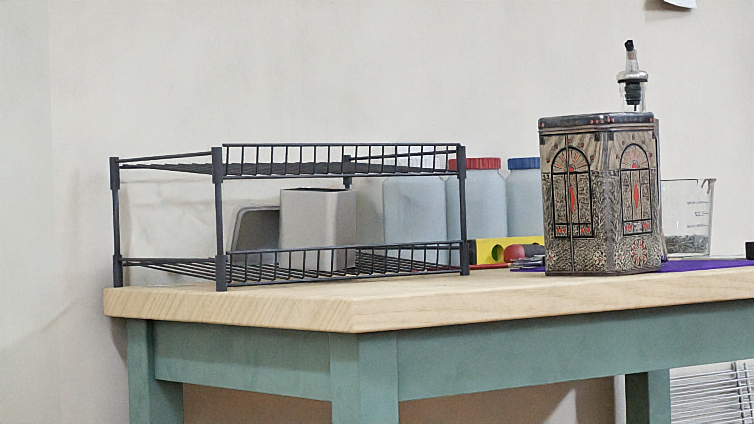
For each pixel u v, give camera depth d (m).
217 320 1.808
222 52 2.156
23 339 1.982
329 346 1.691
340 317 1.623
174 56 2.113
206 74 2.141
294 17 2.225
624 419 2.584
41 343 1.996
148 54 2.090
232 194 2.162
